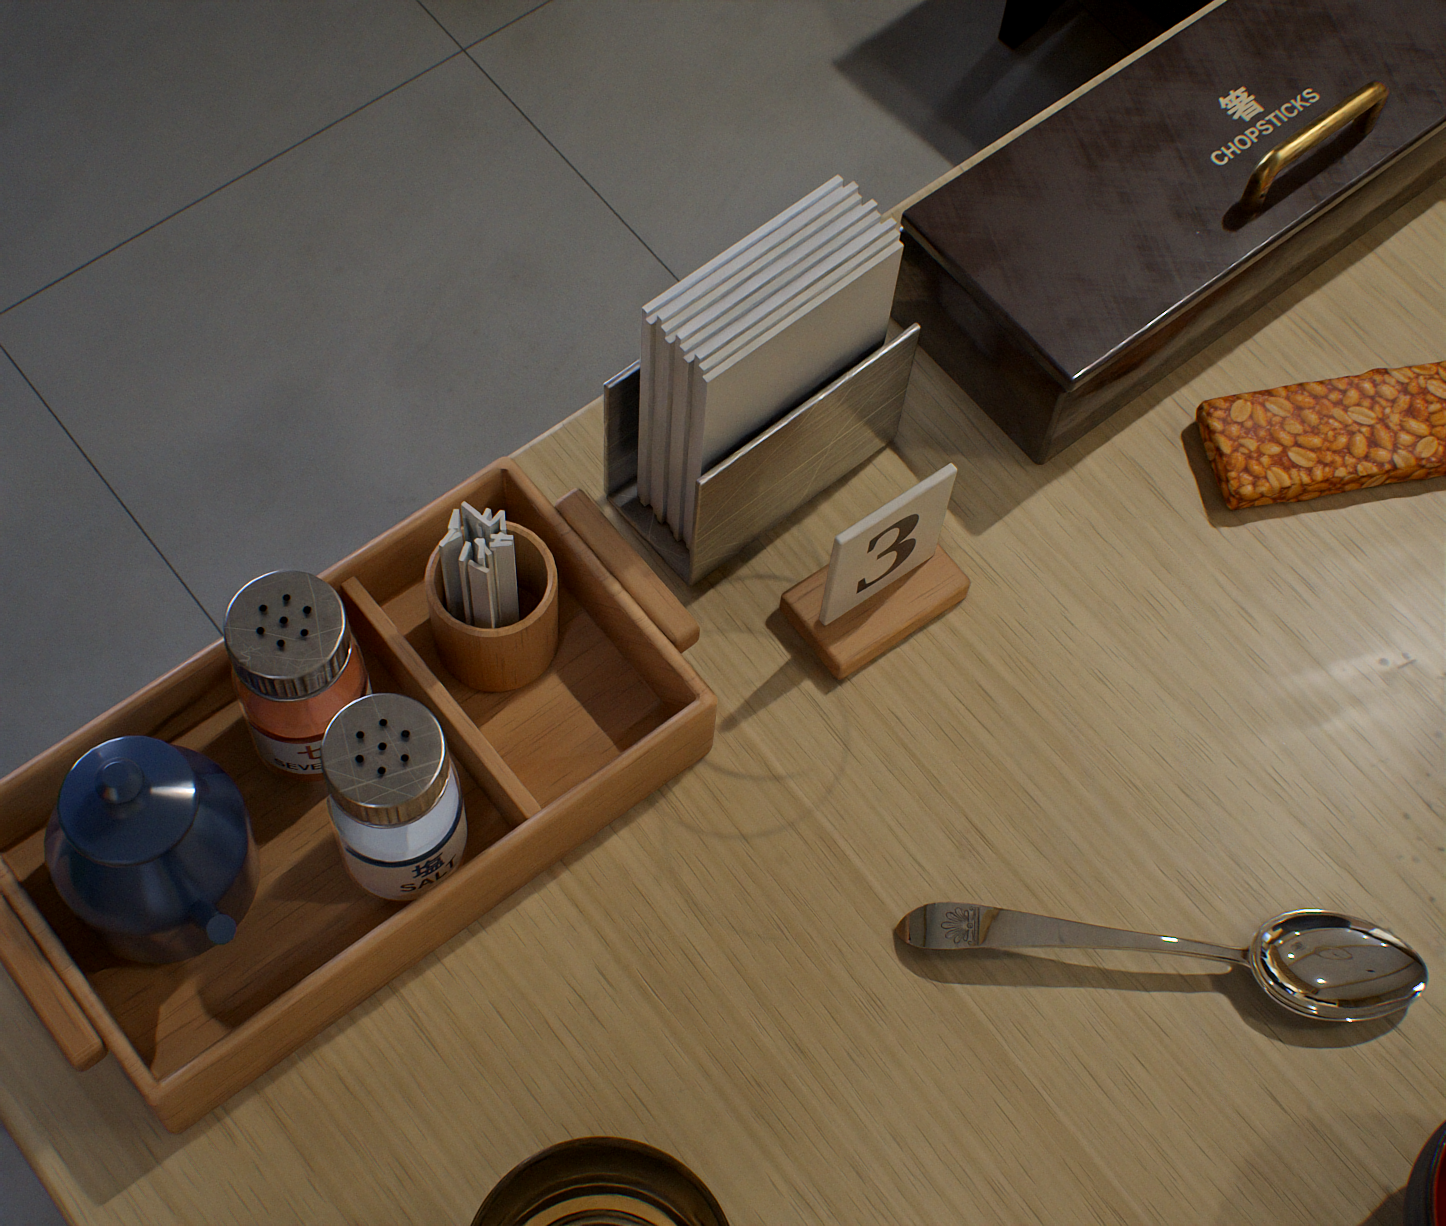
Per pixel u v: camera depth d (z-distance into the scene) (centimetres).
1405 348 84.9
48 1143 69.0
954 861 74.6
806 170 177.7
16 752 152.0
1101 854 75.0
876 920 73.5
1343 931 73.4
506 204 174.8
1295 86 82.7
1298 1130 71.0
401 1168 69.2
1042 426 79.6
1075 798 75.9
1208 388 83.7
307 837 73.3
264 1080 70.2
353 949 68.1
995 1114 70.8
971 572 79.7
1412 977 72.6
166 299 169.4
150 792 65.8
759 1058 71.3
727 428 72.5
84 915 67.5
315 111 178.2
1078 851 75.0
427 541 76.2
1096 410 81.0
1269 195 80.3
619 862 74.1
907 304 82.7
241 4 182.8
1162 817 75.7
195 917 66.8
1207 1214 69.6
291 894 72.4
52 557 158.9
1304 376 84.1
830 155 178.5
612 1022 71.6
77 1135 69.2
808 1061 71.3
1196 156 81.0
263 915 72.0
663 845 74.4
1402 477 81.4
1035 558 80.0
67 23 181.1
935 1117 70.6
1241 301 82.9
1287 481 80.3
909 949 73.1
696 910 73.4
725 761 75.9
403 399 166.3
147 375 166.2
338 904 72.3
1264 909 74.3
